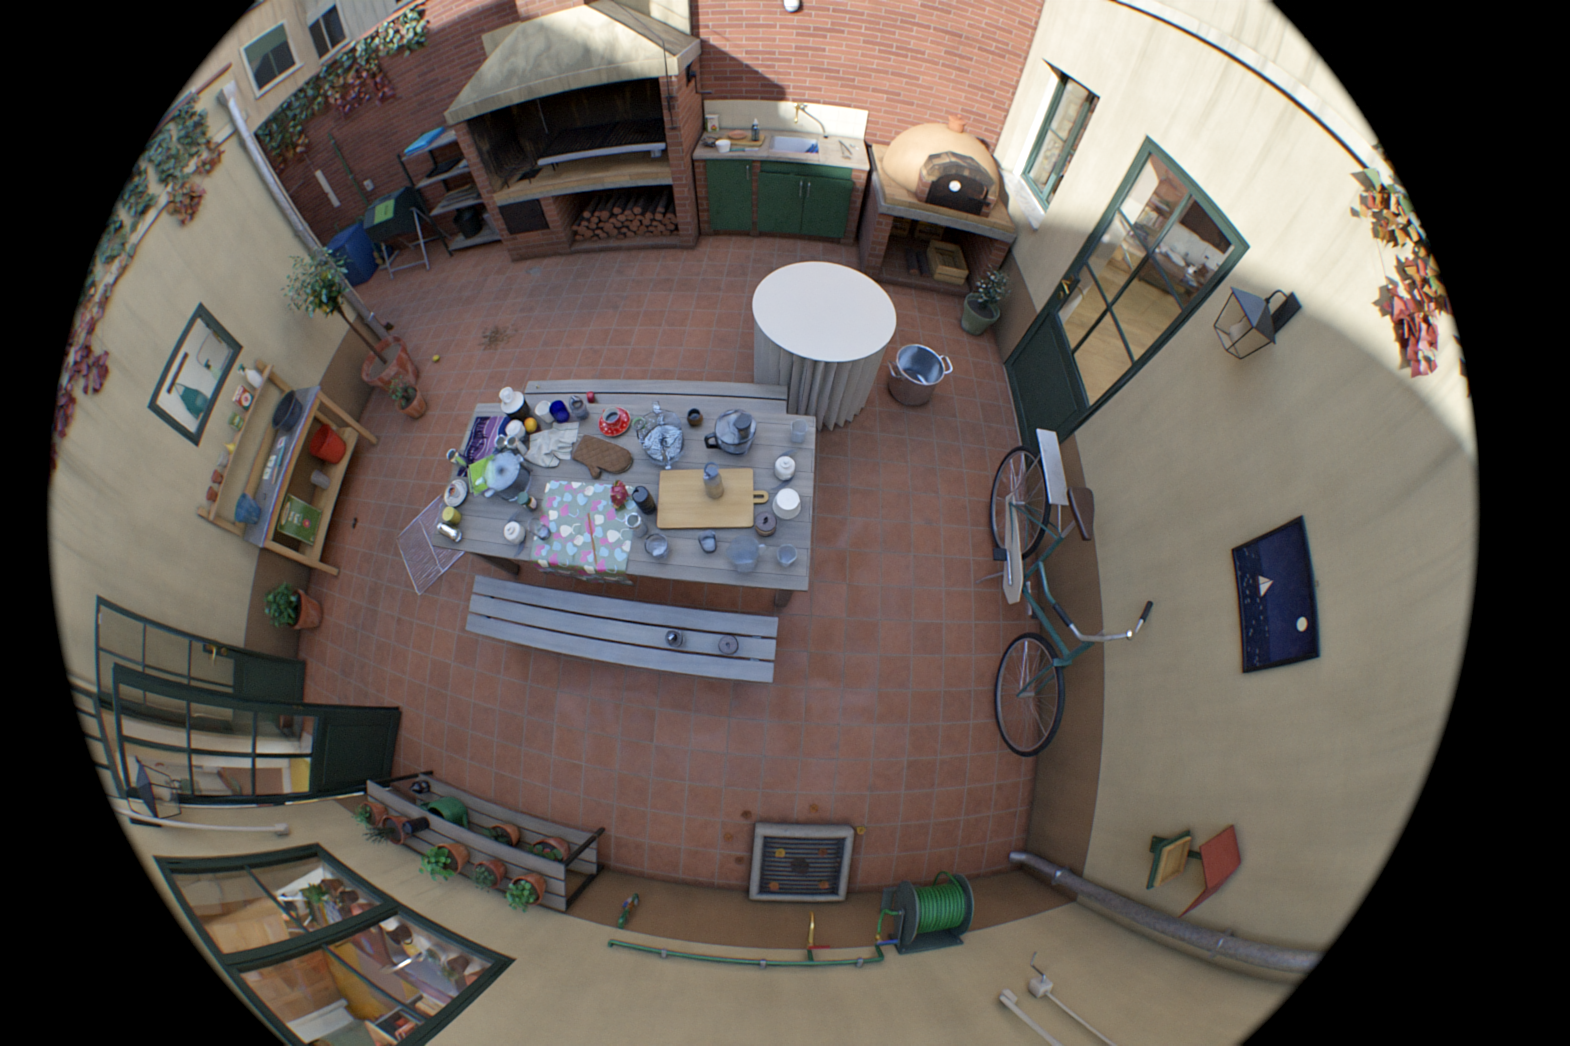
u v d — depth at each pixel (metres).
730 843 1.985
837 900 1.751
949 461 2.810
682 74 2.067
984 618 2.447
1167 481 1.443
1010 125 2.391
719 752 2.175
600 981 0.892
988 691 2.291
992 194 2.385
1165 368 1.416
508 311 3.274
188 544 1.079
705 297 3.284
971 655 2.370
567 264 3.475
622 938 1.229
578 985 0.831
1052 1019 0.503
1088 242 1.867
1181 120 0.791
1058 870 1.439
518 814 1.839
